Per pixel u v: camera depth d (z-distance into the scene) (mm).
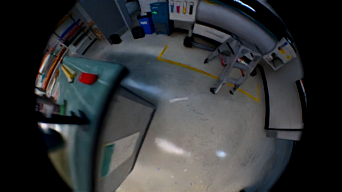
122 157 388
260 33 390
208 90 1085
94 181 94
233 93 974
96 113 143
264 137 749
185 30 1476
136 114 467
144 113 601
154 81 1159
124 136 380
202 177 714
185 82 1133
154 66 1242
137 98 414
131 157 566
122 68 181
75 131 126
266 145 681
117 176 333
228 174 667
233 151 791
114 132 282
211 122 955
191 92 1087
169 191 654
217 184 629
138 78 1191
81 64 220
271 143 656
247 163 665
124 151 406
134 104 406
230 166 714
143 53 1359
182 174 757
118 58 1387
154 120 999
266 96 953
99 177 157
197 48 1347
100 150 194
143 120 628
